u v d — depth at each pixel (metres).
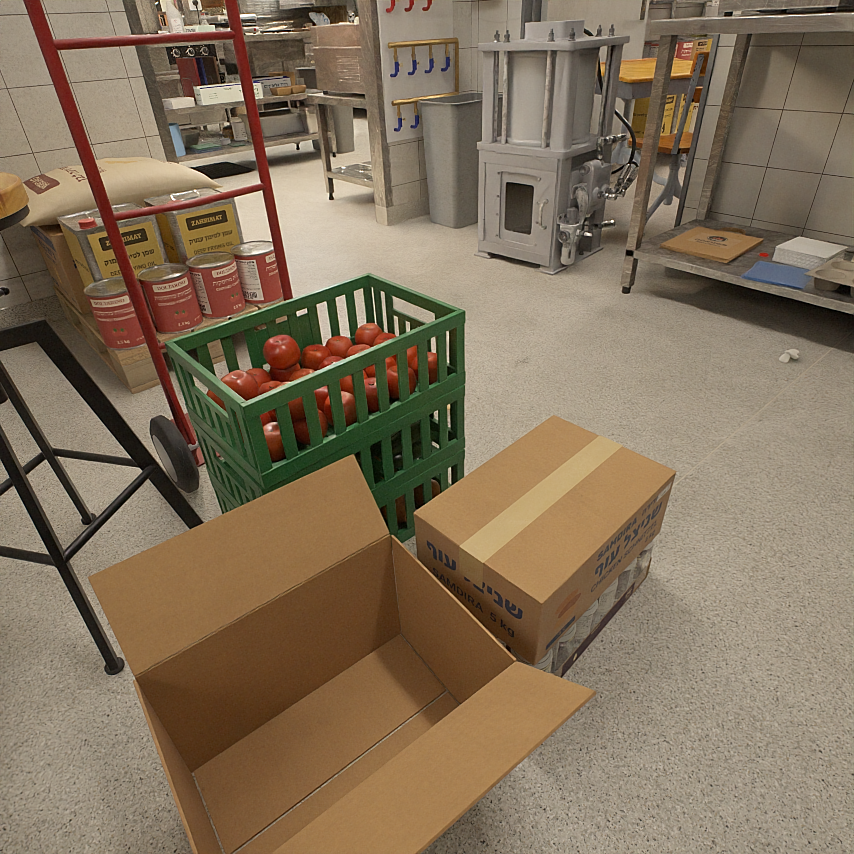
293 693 0.945
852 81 1.964
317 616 0.894
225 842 0.798
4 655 1.061
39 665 1.041
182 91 5.566
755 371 1.770
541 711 0.604
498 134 2.989
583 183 2.347
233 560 0.804
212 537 0.798
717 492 1.337
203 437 1.092
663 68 1.849
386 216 3.170
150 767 0.888
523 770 0.862
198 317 1.867
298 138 4.646
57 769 0.891
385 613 1.004
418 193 3.244
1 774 0.889
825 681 0.955
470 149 2.910
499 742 0.584
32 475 1.497
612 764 0.864
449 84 3.066
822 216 2.186
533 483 0.988
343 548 0.876
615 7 3.103
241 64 1.176
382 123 2.912
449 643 0.884
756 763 0.856
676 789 0.832
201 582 0.781
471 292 2.375
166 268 1.825
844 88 1.987
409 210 3.247
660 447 1.483
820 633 1.028
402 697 0.959
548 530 0.897
